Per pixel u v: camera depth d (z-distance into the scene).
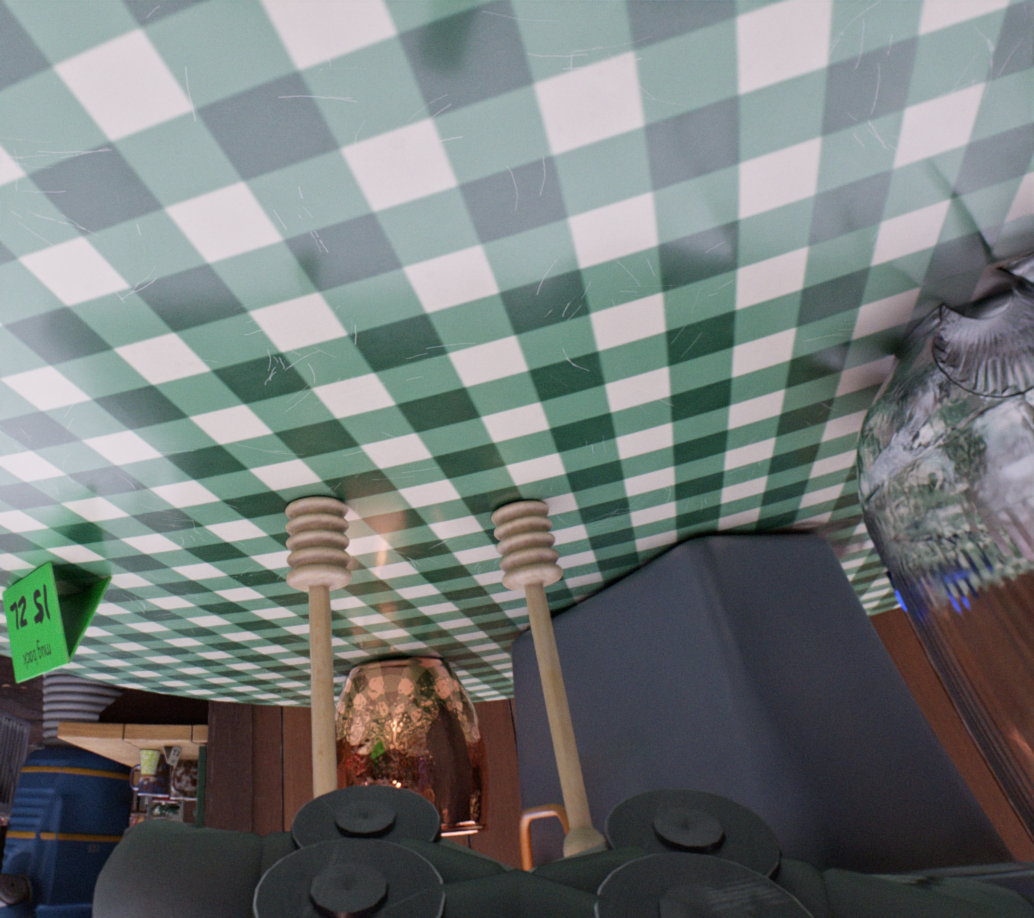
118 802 2.494
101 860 2.325
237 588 0.297
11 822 2.332
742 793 0.209
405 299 0.159
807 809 0.196
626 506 0.251
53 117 0.122
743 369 0.187
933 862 0.192
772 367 0.188
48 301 0.156
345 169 0.132
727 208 0.142
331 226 0.142
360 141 0.128
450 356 0.175
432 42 0.114
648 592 0.287
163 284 0.153
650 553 0.293
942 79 0.120
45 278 0.151
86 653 0.390
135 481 0.220
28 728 7.140
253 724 1.374
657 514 0.259
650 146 0.130
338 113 0.123
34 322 0.162
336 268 0.151
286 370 0.177
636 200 0.140
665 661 0.266
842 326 0.176
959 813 0.206
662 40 0.114
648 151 0.131
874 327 0.178
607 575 0.311
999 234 0.153
